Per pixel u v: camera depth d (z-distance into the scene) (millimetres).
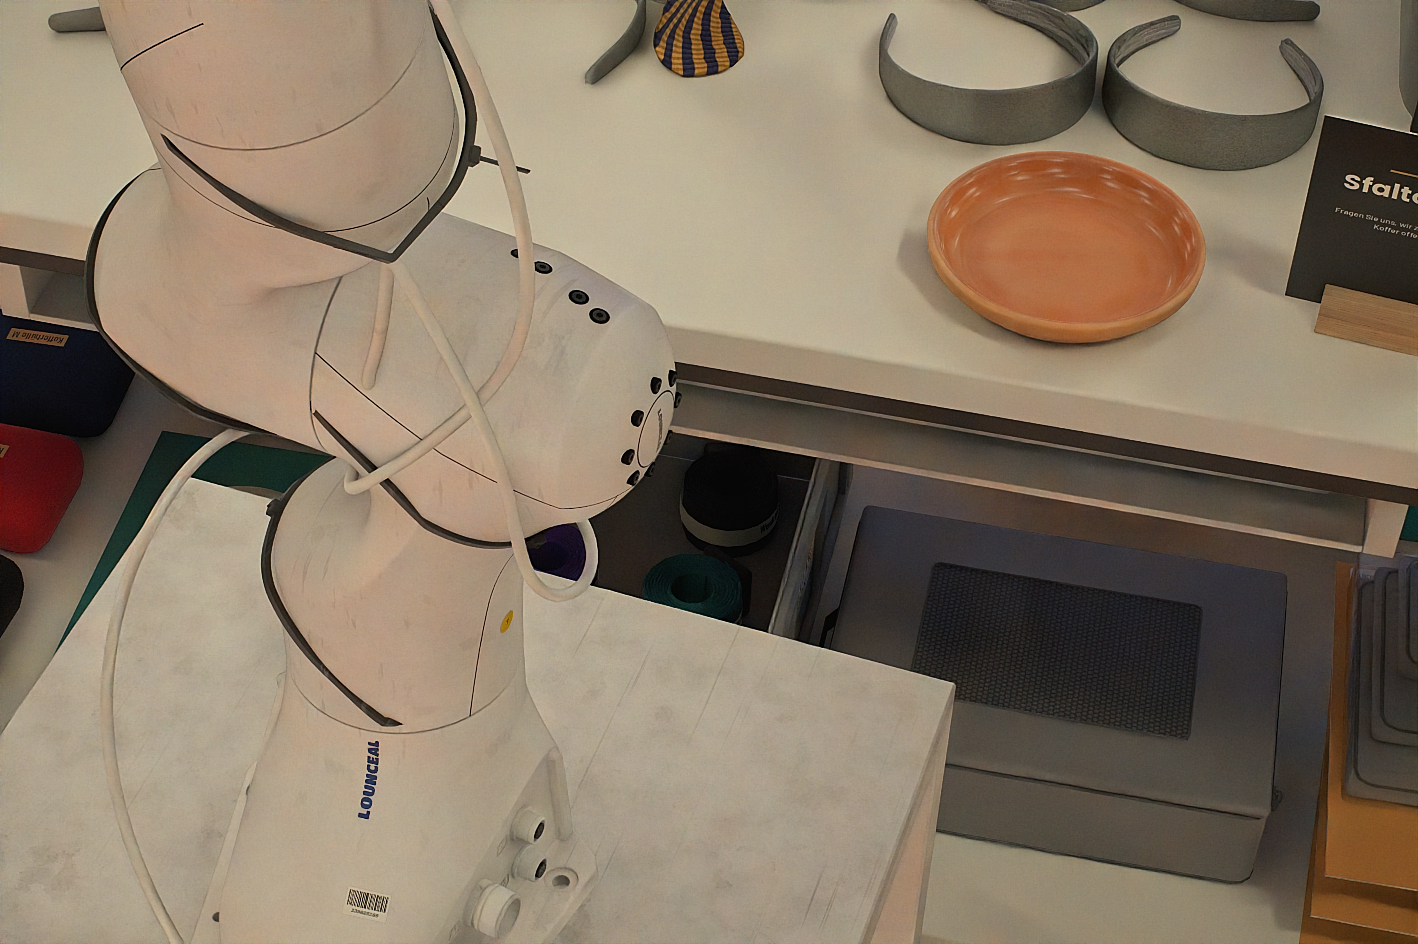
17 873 1329
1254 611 2038
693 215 1596
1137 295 1543
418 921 1230
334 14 893
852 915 1325
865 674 1438
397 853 1230
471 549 1119
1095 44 1676
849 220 1597
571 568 2088
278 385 1083
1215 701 1973
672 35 1697
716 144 1645
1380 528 1599
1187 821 1925
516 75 1690
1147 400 1492
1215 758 1934
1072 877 1967
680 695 1423
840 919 1323
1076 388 1498
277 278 996
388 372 1061
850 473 2212
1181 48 1731
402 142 958
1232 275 1571
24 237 1593
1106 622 2025
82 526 2191
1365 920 1889
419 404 1059
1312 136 1669
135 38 899
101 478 2231
